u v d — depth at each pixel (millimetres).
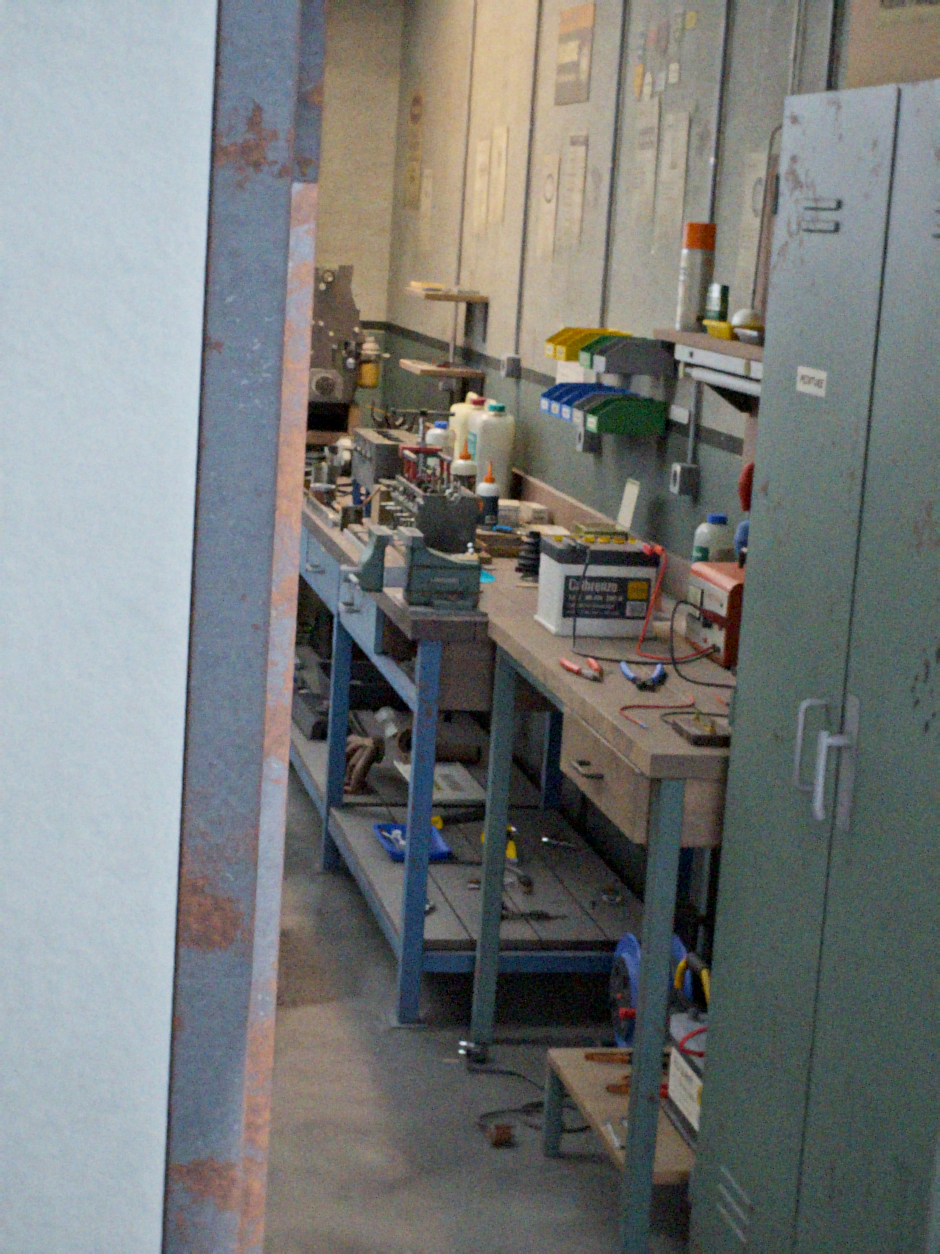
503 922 5280
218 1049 902
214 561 868
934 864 2867
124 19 829
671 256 5638
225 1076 904
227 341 855
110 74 831
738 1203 3550
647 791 3769
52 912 880
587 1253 4025
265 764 937
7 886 875
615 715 3977
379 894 5436
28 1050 888
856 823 3123
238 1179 912
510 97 7436
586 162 6467
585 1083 4253
